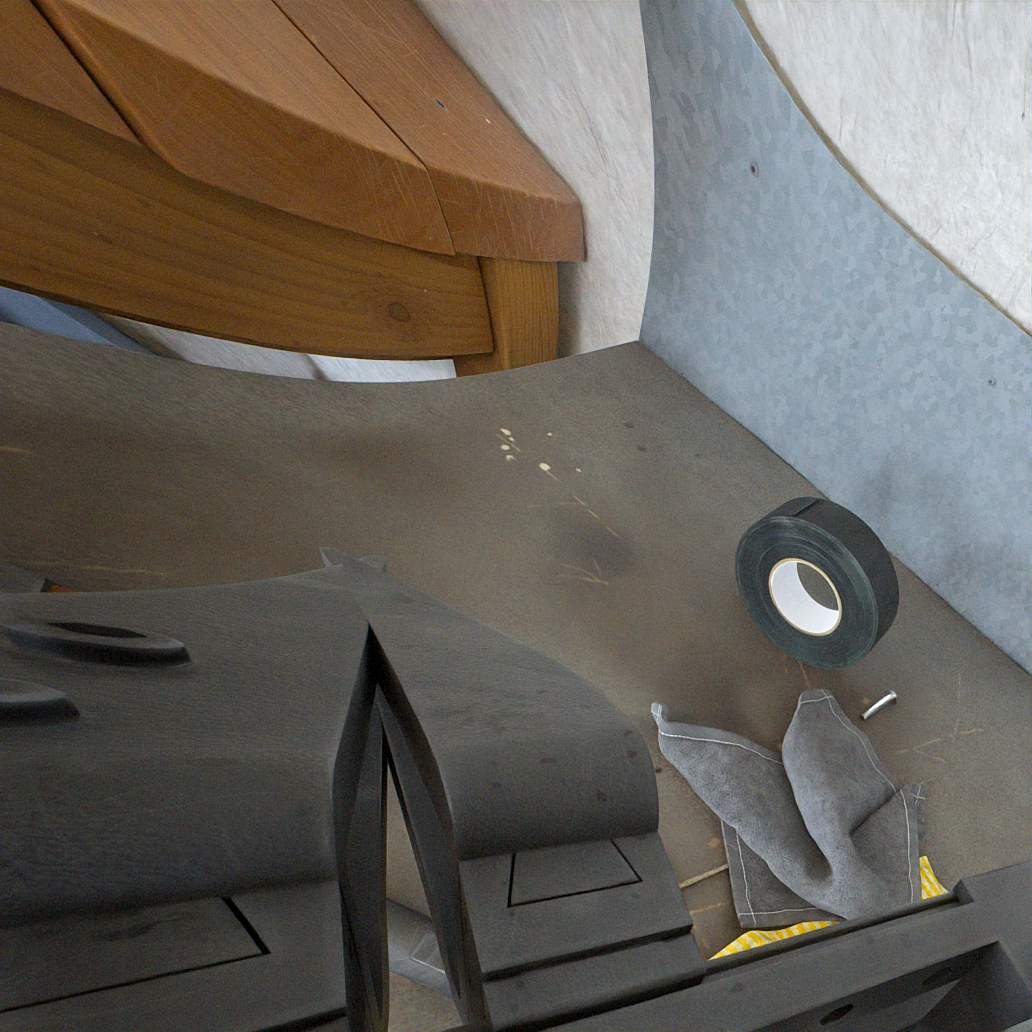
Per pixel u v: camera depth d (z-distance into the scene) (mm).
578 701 75
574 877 66
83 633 61
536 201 648
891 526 734
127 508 424
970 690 712
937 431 648
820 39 535
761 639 604
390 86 605
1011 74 495
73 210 544
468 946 66
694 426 694
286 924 53
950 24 500
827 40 534
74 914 51
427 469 518
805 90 552
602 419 635
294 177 552
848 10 522
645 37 567
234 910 55
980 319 567
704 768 496
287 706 61
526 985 58
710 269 636
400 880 384
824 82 544
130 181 546
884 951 78
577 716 72
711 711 543
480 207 620
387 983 89
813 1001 70
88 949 50
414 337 654
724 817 489
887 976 76
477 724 66
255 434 473
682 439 676
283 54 564
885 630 575
